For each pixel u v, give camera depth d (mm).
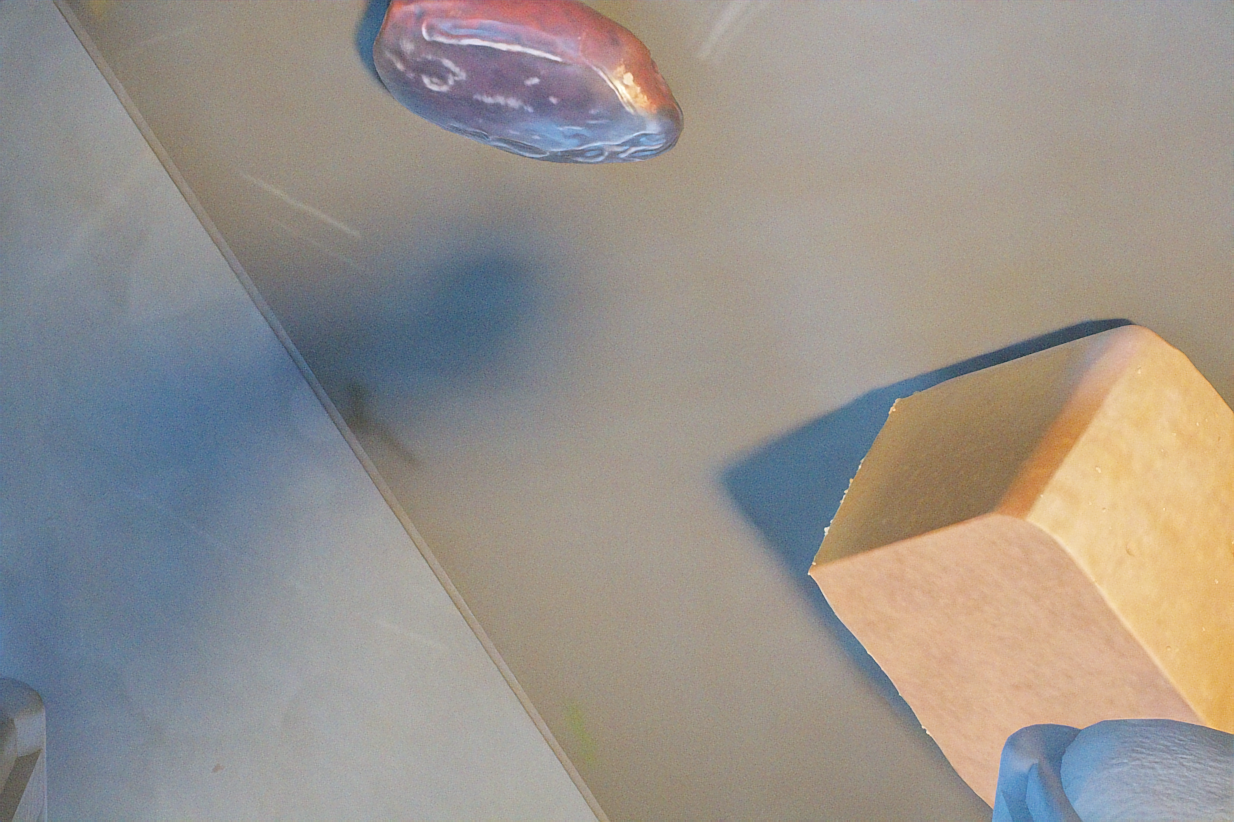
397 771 277
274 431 269
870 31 211
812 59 215
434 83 221
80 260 252
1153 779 94
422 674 281
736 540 259
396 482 278
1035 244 217
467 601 286
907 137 216
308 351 271
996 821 100
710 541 261
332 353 270
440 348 261
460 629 286
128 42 254
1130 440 205
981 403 218
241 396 266
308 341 270
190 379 261
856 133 218
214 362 264
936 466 214
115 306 255
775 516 254
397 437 273
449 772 282
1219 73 198
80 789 245
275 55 245
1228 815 92
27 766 96
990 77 208
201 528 260
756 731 277
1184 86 200
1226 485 211
